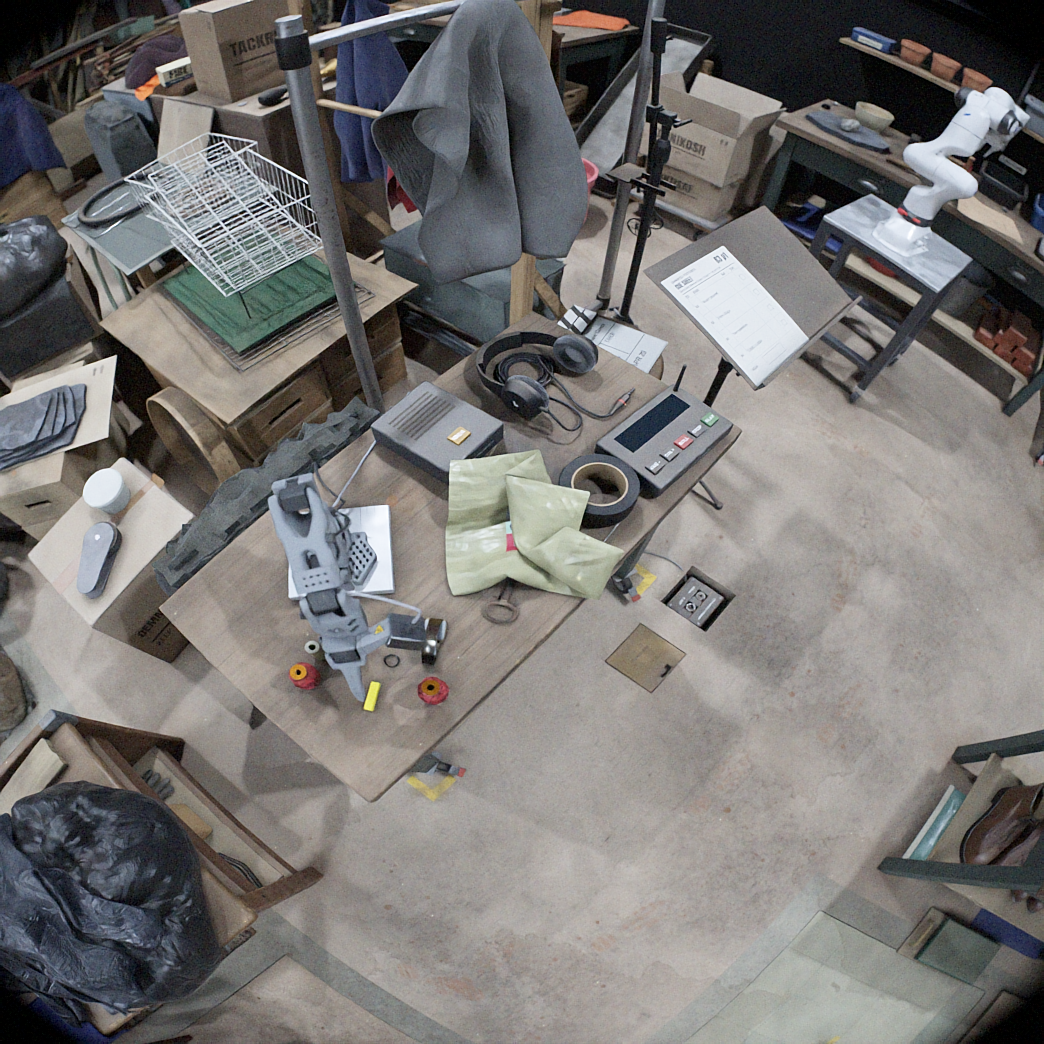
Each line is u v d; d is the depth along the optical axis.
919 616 1.826
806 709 1.691
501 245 1.181
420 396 1.036
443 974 1.320
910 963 1.283
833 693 1.713
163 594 1.485
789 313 1.229
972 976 1.191
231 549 0.961
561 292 2.392
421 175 0.996
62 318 1.688
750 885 1.453
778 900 1.427
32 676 1.627
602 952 1.364
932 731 1.651
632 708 1.692
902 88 1.796
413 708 0.864
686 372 2.226
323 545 0.727
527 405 1.034
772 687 1.722
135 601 1.394
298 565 0.722
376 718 0.855
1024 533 1.982
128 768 1.159
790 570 1.890
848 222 1.695
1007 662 1.750
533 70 0.841
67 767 0.991
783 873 1.466
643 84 1.170
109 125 1.669
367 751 0.832
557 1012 1.269
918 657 1.763
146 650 1.542
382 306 1.644
